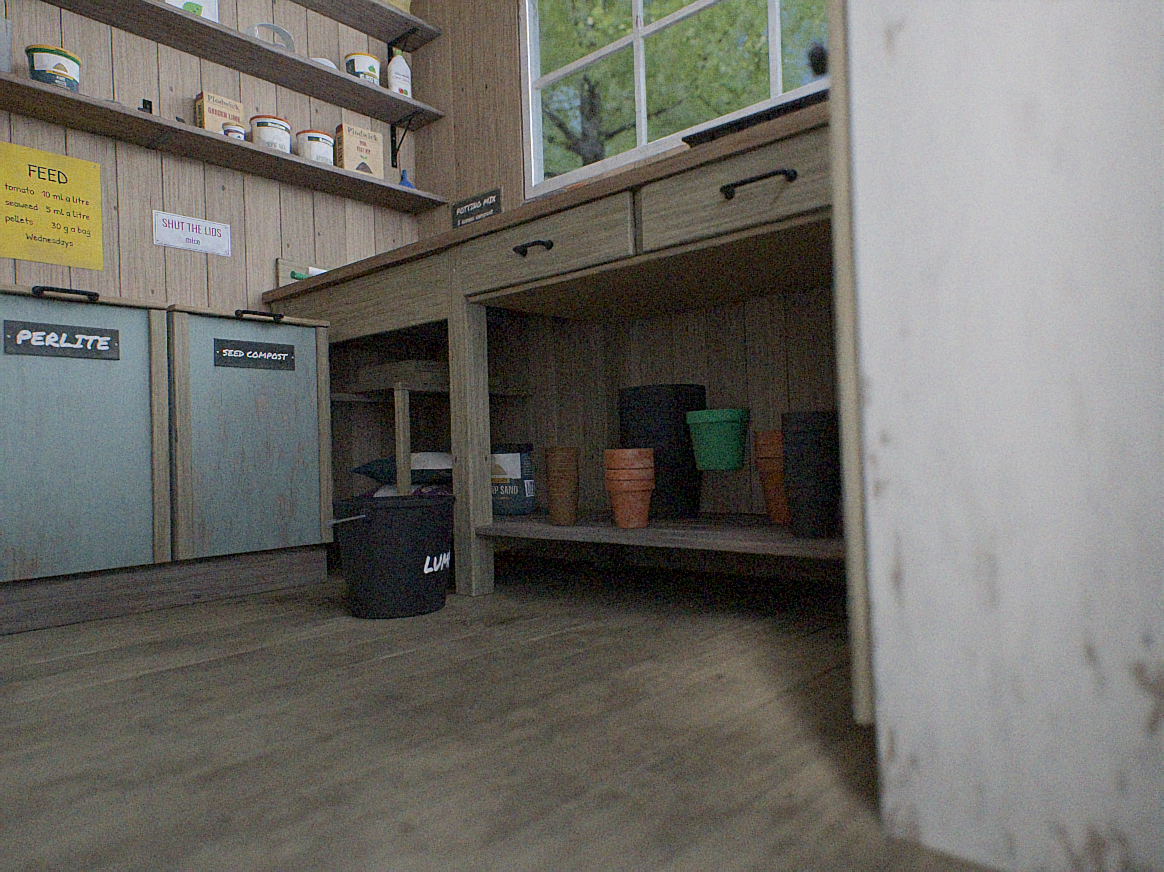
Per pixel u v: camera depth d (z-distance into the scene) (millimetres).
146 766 912
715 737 929
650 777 823
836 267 719
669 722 985
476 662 1301
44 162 2146
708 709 1029
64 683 1284
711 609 1663
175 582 1931
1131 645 572
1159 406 561
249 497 2042
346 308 2289
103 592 1818
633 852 673
